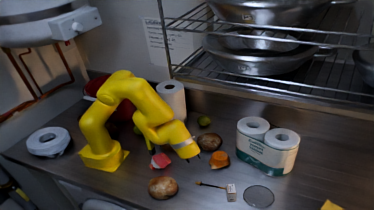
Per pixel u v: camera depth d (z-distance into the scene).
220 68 0.990
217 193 1.034
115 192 1.066
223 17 0.778
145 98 0.868
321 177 1.059
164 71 1.347
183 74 0.901
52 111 1.472
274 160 1.002
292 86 0.870
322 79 0.891
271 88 0.803
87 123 1.008
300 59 0.786
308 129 1.218
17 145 1.317
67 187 1.403
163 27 0.806
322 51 0.974
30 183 1.485
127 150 1.244
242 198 1.010
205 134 1.219
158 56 1.295
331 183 1.038
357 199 0.978
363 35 0.610
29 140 1.260
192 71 0.985
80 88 1.591
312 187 1.029
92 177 1.132
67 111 1.513
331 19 0.893
